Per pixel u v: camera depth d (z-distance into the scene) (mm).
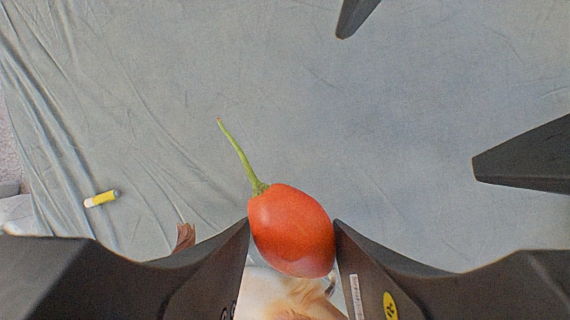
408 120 292
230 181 322
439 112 287
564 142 54
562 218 270
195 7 326
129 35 338
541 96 271
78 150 350
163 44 332
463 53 281
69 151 352
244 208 321
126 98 342
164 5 332
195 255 78
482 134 279
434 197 288
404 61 291
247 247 135
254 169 318
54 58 356
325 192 306
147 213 339
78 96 352
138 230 341
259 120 316
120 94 343
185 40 330
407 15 290
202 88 326
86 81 350
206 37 325
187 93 326
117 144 344
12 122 375
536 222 273
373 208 298
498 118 277
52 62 356
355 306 97
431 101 288
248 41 317
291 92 310
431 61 287
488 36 278
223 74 322
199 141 326
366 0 57
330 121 301
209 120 324
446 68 284
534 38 272
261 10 314
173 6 330
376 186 295
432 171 288
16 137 374
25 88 360
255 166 317
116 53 344
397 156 293
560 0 268
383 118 296
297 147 310
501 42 277
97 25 350
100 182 347
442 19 284
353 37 298
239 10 318
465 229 284
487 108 278
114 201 345
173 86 328
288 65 309
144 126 339
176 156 331
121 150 344
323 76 304
